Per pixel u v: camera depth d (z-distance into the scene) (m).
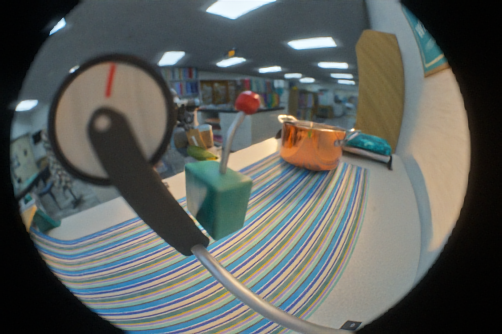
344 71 4.569
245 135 2.126
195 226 0.115
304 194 0.334
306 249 0.185
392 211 0.190
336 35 1.621
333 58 3.200
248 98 0.129
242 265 0.171
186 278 0.139
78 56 0.797
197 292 0.115
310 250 0.181
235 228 0.145
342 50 2.327
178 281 0.131
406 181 0.263
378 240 0.141
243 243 0.217
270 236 0.227
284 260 0.172
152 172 0.077
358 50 0.480
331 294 0.082
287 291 0.112
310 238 0.206
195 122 0.833
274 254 0.187
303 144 0.388
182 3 0.856
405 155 0.365
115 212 0.263
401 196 0.217
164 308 0.069
